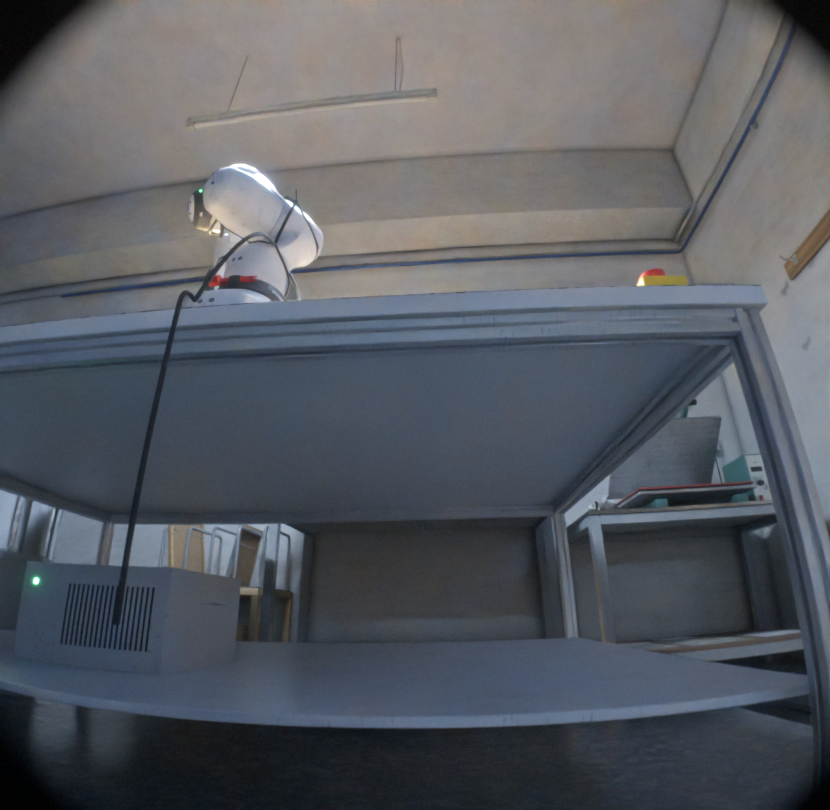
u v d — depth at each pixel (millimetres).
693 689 513
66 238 3055
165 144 2861
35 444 1038
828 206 1683
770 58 1839
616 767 882
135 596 752
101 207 3148
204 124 2138
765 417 541
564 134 2909
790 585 2044
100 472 1257
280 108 2123
